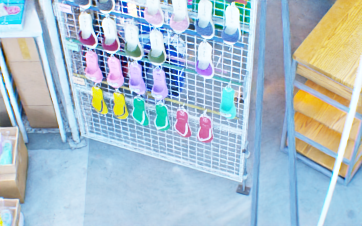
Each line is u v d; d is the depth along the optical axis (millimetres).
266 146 5334
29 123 5406
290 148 1001
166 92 4487
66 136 5412
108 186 5176
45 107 5226
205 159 5284
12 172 4887
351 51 4525
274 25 5975
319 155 5206
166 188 5159
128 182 5191
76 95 4921
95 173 5237
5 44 4630
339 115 4887
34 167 5273
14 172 4889
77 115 5116
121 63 4558
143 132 4978
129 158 5301
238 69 5730
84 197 5130
